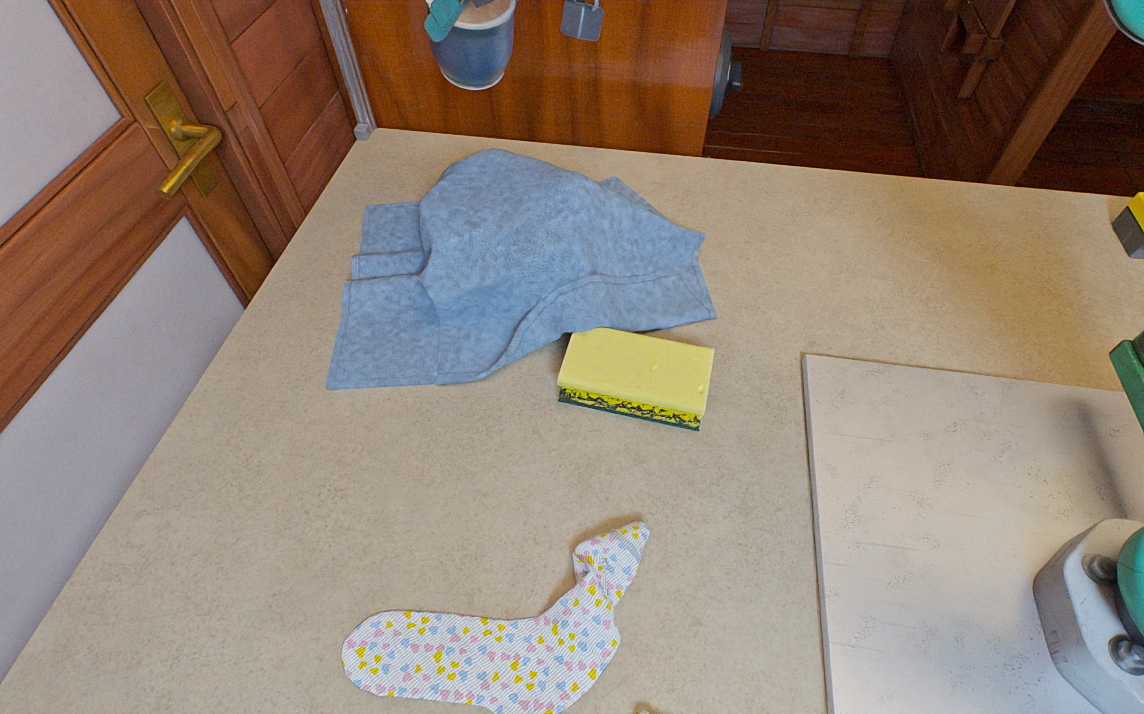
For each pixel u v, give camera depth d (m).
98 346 0.692
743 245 0.813
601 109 1.004
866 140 2.513
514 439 0.634
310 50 0.958
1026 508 0.576
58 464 0.661
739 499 0.595
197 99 0.757
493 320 0.702
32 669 0.503
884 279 0.775
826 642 0.506
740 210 0.856
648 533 0.559
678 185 0.889
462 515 0.584
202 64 0.732
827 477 0.595
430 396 0.666
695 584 0.546
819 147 2.483
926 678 0.489
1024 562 0.545
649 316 0.717
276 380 0.679
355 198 0.869
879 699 0.480
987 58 1.924
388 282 0.748
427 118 1.066
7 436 0.603
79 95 0.634
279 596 0.539
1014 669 0.493
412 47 0.970
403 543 0.568
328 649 0.513
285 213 0.927
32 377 0.611
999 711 0.475
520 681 0.496
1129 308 0.747
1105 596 0.483
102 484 0.719
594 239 0.686
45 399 0.637
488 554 0.562
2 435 0.598
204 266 0.840
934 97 2.347
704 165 0.918
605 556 0.541
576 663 0.501
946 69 2.272
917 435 0.623
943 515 0.572
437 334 0.714
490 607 0.533
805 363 0.680
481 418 0.650
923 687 0.485
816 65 2.879
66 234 0.628
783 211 0.855
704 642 0.517
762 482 0.606
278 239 0.931
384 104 1.058
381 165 0.916
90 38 0.628
